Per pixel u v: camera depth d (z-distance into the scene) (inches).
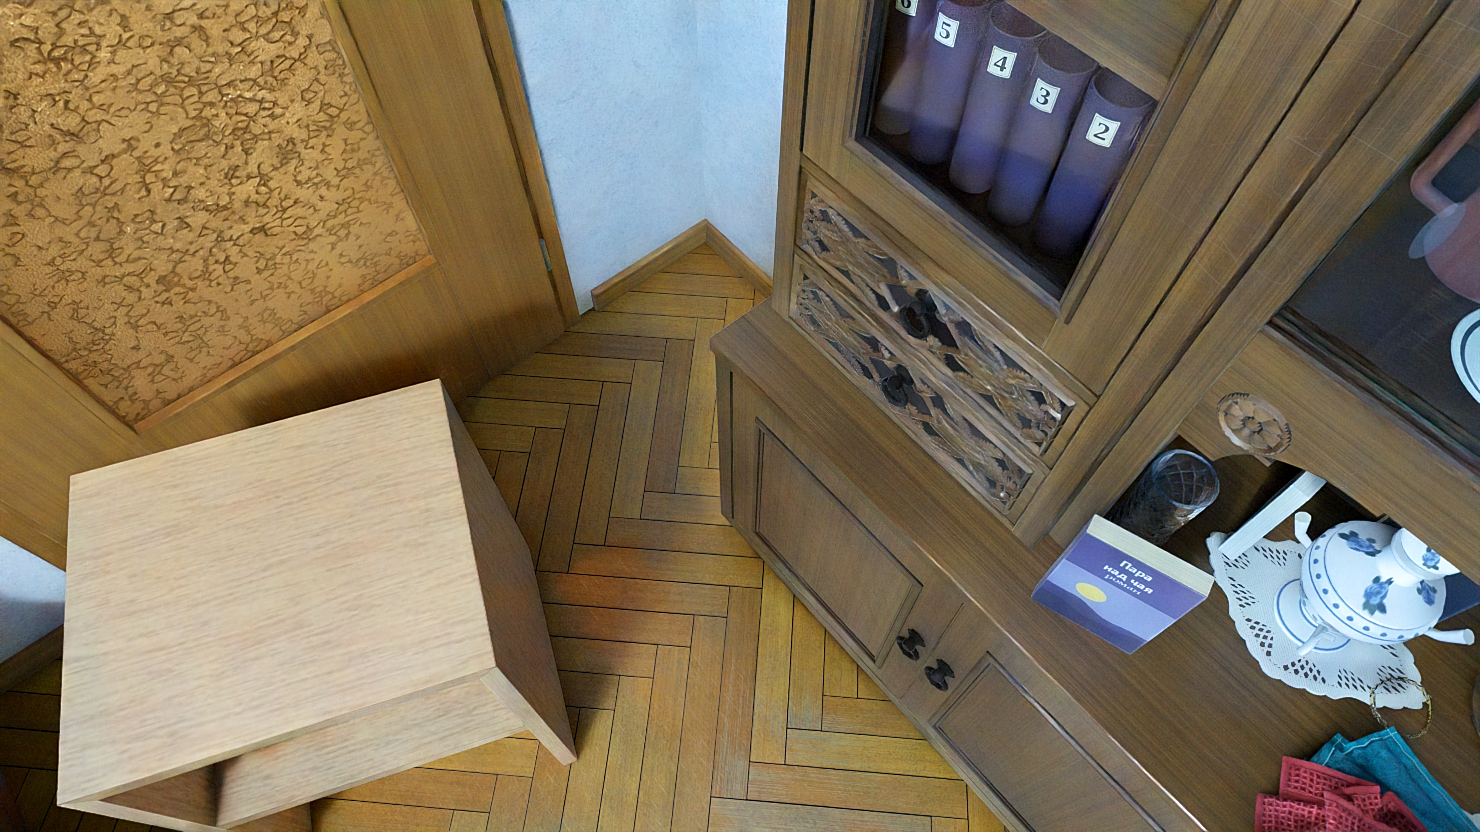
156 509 44.18
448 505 44.33
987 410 37.96
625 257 78.25
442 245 61.62
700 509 70.42
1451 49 18.95
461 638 41.08
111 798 39.61
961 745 54.82
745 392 49.20
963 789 60.41
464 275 65.01
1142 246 26.82
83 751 38.62
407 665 40.47
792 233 42.59
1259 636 40.16
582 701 63.18
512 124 59.31
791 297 46.53
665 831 59.09
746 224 76.70
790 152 38.74
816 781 60.63
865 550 48.68
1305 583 37.07
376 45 48.61
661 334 78.58
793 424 45.67
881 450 44.71
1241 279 26.21
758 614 66.29
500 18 53.29
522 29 55.41
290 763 48.93
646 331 78.73
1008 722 46.76
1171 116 23.34
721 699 63.27
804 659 64.67
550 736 53.57
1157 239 26.24
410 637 41.09
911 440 44.99
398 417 46.77
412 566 42.77
